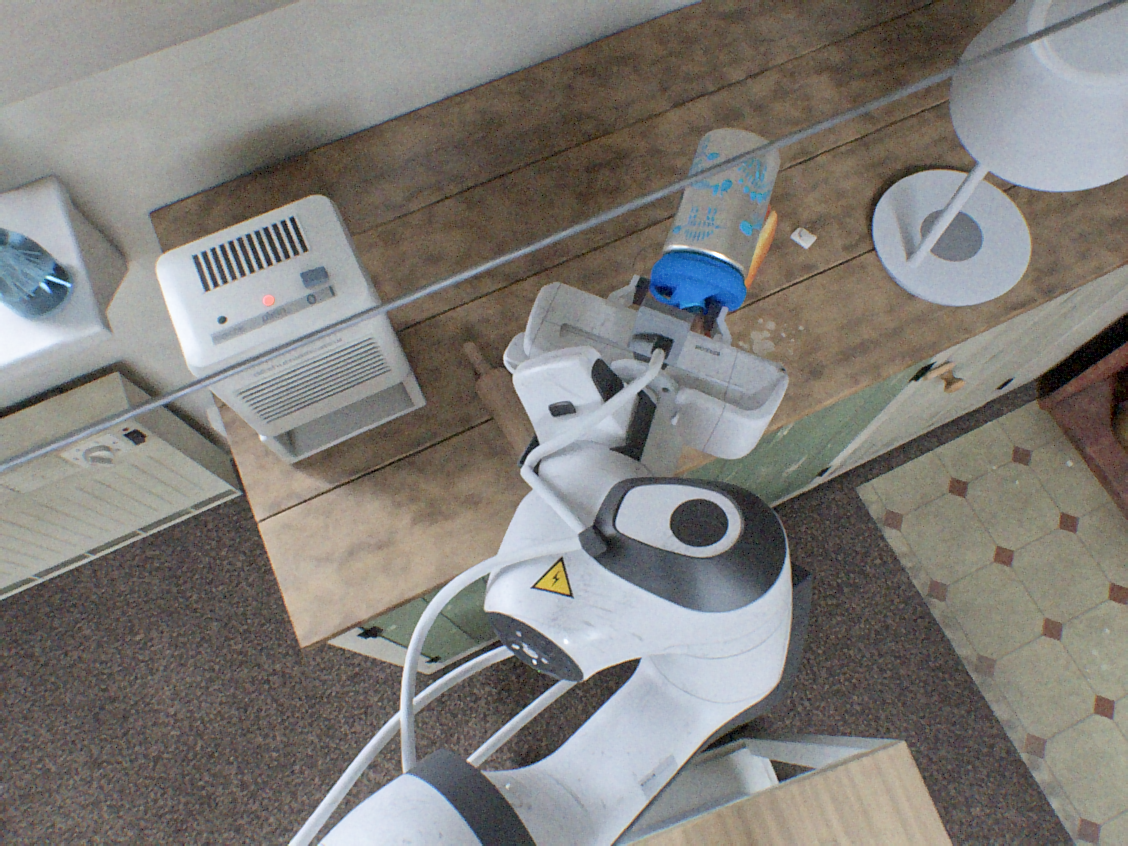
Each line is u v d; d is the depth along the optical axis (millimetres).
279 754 1602
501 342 974
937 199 1015
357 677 1650
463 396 951
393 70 1024
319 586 878
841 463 1634
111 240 1062
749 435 585
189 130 967
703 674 492
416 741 1607
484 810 397
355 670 1654
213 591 1713
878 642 1661
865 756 818
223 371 176
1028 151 740
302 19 906
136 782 1588
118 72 864
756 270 971
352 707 1630
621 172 1055
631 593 458
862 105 198
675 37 1130
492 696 1634
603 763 498
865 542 1731
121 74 867
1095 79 669
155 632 1685
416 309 991
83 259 899
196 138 982
